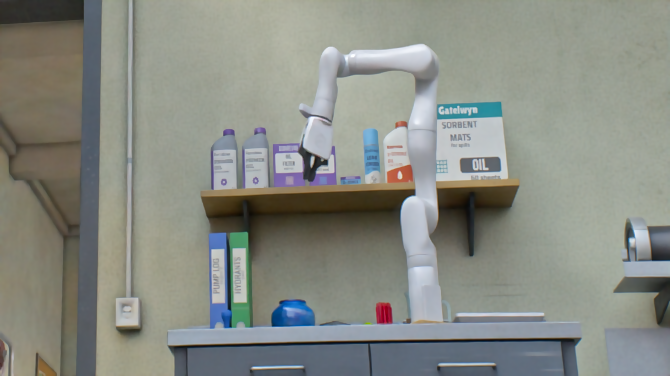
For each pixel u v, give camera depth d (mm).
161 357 4688
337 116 4888
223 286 4357
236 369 3995
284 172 4663
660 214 4641
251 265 4644
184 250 4799
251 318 4466
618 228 4642
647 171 4692
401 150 4669
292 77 4957
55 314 10422
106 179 4920
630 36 4852
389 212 4752
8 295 8907
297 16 5032
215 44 5037
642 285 4395
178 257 4793
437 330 3958
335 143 4856
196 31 5063
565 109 4795
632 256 4474
